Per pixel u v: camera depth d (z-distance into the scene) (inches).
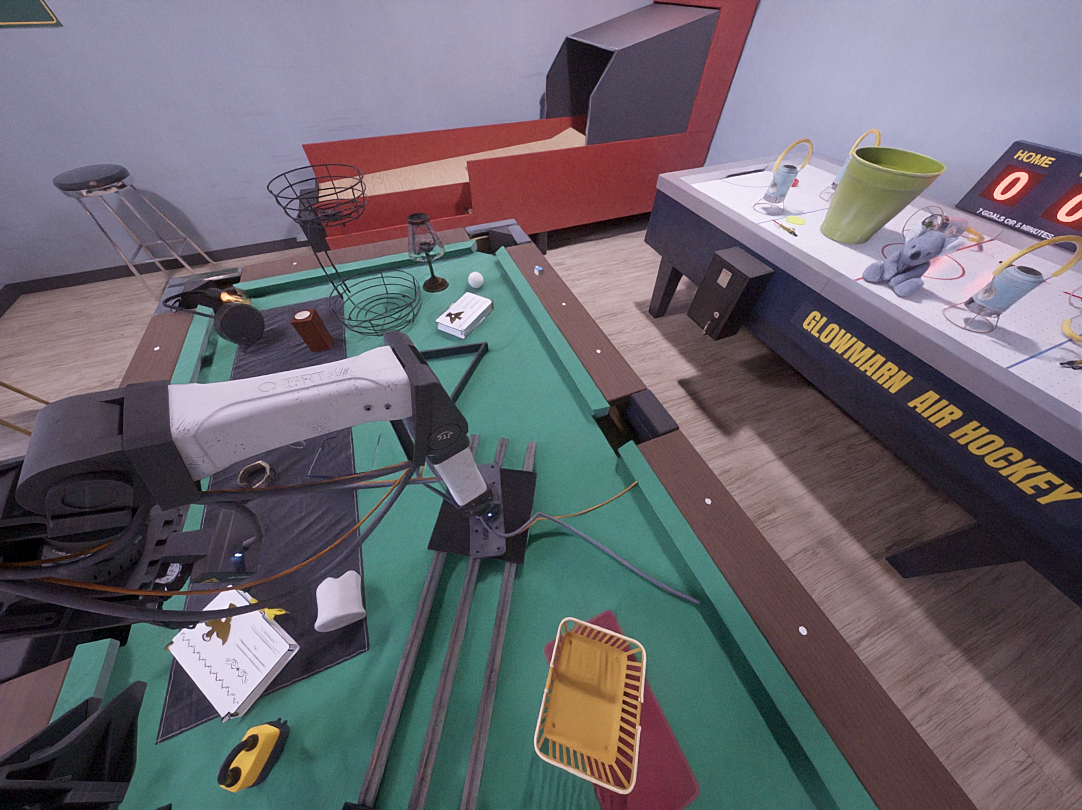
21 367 80.17
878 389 46.17
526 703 21.68
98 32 72.19
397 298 47.32
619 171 101.30
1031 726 42.84
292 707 21.51
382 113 98.18
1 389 75.99
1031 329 43.48
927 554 49.07
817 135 80.68
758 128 92.43
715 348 85.40
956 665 46.58
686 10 87.09
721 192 69.83
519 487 29.61
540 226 104.79
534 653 23.26
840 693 20.86
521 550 26.40
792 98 83.17
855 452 67.13
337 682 22.27
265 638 22.57
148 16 72.99
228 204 100.23
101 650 22.09
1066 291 48.71
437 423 14.49
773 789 19.45
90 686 20.99
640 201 111.43
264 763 19.02
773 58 84.43
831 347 50.11
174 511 14.29
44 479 8.09
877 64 68.14
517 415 35.66
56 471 8.13
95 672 21.41
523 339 42.98
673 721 21.19
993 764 40.77
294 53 84.10
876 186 49.35
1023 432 35.33
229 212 101.64
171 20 74.38
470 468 20.52
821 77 76.87
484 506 24.12
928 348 40.12
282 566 26.52
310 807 18.95
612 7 99.90
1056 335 42.78
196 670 21.53
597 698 21.65
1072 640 48.39
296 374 11.68
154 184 91.62
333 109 93.84
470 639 23.73
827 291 48.29
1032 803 38.87
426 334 43.47
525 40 98.12
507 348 41.94
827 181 73.77
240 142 91.85
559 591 25.59
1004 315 45.22
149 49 76.02
